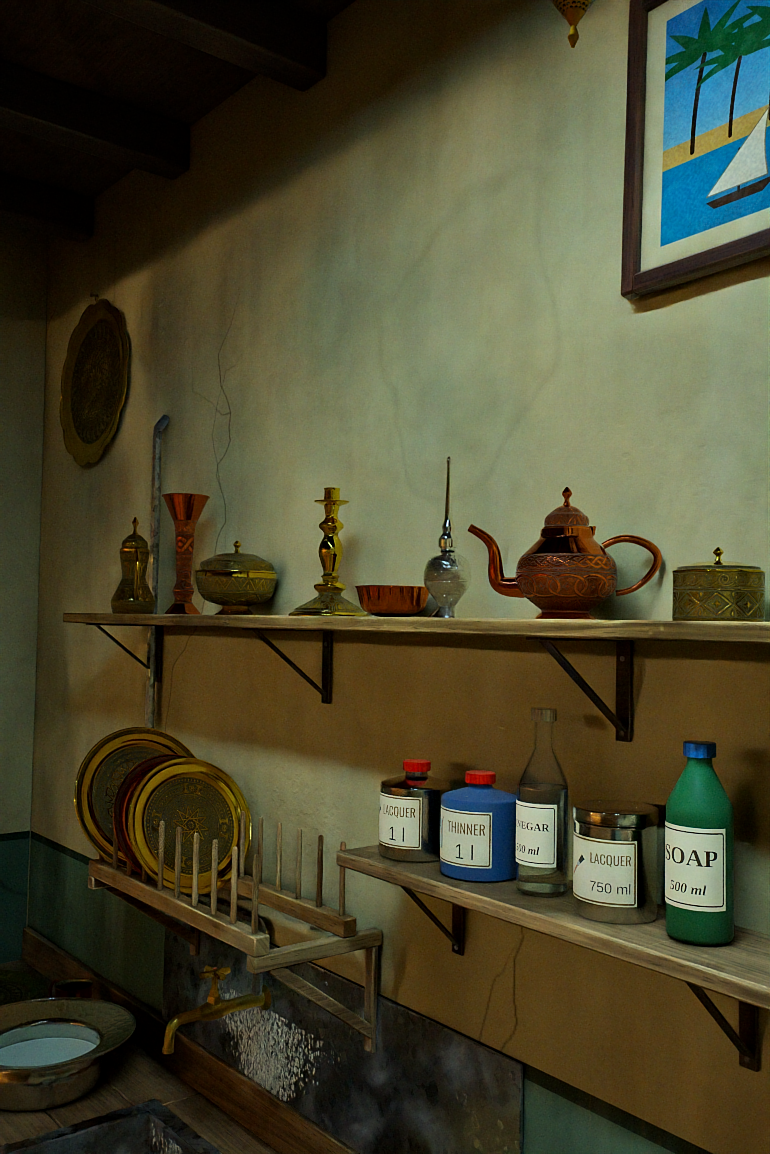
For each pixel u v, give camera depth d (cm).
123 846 195.3
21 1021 232.3
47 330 311.8
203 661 229.9
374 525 183.5
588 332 146.7
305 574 199.9
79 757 281.1
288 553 204.8
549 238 153.3
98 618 225.7
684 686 132.0
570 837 145.7
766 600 123.6
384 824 155.6
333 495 176.8
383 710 179.5
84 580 283.3
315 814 194.2
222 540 225.4
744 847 124.7
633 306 140.7
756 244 122.6
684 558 132.8
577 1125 143.0
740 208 126.1
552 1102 146.6
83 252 292.2
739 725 125.8
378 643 181.3
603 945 119.1
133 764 216.8
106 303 275.9
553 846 134.7
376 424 184.2
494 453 160.5
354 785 185.1
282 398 208.7
